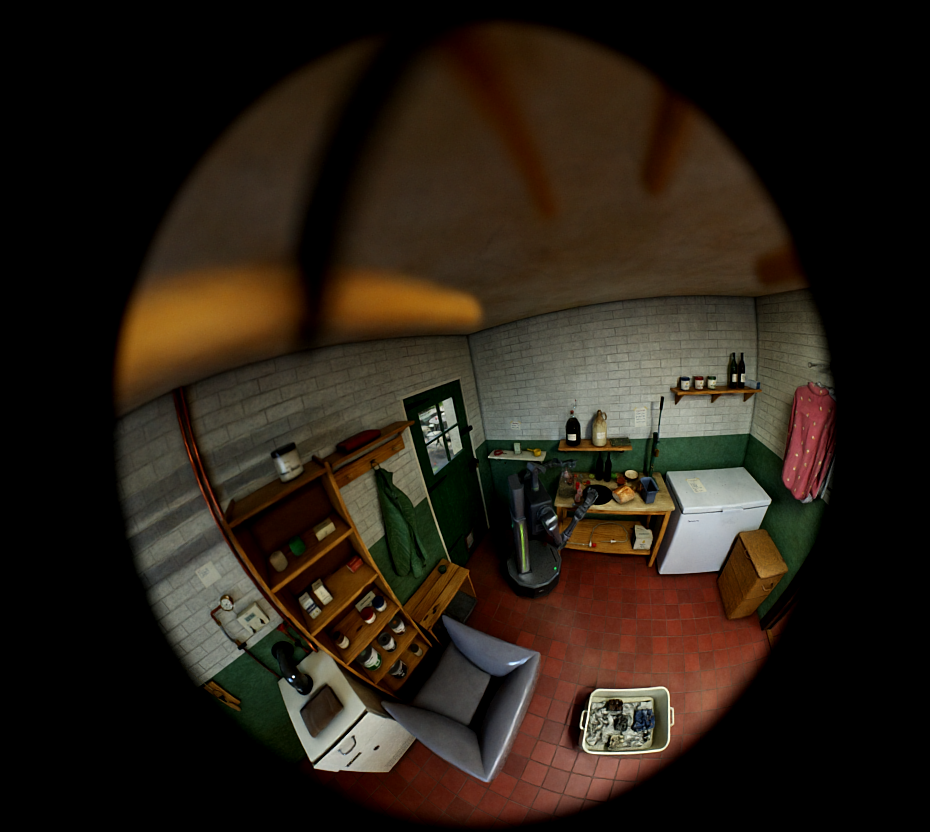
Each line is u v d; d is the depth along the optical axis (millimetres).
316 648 652
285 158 80
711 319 929
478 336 2284
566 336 1785
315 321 62
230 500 501
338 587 818
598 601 1330
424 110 101
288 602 545
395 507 1235
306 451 897
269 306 54
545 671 941
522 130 52
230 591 381
